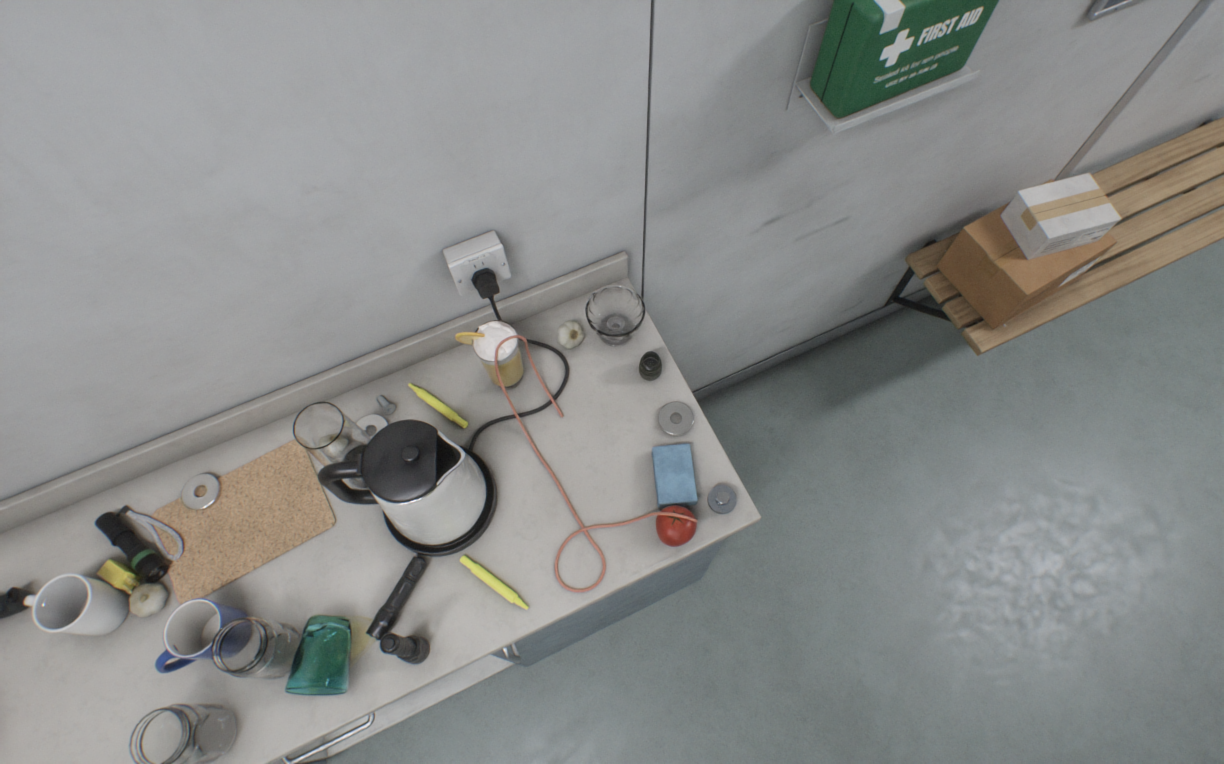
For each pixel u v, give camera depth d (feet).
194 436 3.808
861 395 7.233
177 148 2.440
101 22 2.018
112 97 2.203
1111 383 7.286
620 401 4.087
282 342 3.560
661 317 5.255
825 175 4.569
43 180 2.326
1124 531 6.655
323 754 5.473
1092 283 6.100
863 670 6.156
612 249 4.188
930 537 6.633
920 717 6.003
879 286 6.814
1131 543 6.609
